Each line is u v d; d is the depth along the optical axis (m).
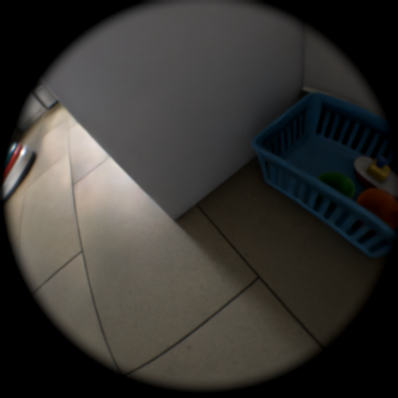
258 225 0.327
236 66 0.248
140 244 0.380
